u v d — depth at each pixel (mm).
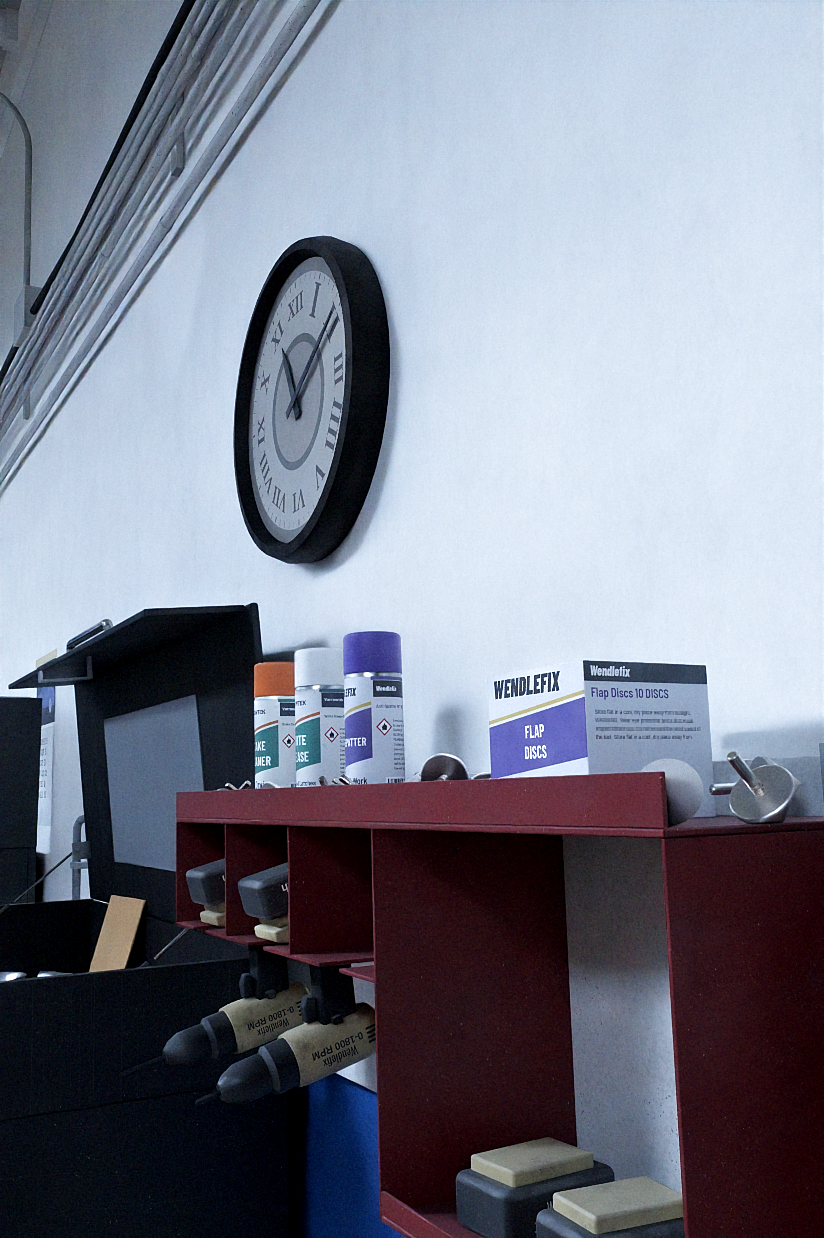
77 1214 1532
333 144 1810
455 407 1436
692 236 1063
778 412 960
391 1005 1031
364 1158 1571
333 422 1674
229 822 1384
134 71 2971
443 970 1060
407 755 1510
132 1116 1580
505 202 1353
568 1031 1112
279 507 1849
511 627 1303
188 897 1564
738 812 750
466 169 1437
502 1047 1077
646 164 1126
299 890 1217
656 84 1118
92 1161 1549
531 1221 922
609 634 1146
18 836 3514
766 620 962
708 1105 686
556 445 1240
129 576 2810
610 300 1167
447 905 1071
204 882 1442
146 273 2785
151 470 2673
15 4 4422
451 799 924
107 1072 1573
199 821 1484
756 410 982
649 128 1124
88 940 2760
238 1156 1639
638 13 1147
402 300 1577
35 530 3950
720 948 707
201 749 1994
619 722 865
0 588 4573
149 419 2707
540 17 1303
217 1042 1431
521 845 1116
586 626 1180
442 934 1064
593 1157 1077
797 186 952
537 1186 934
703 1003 695
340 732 1396
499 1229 919
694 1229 669
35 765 3540
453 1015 1058
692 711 904
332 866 1238
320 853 1234
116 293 2860
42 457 3891
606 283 1175
